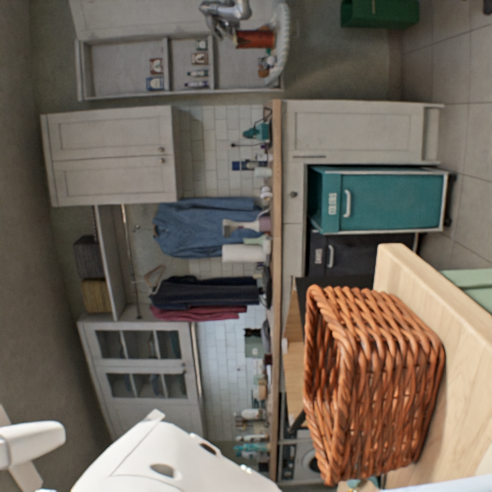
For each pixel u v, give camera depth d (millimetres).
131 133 2290
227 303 2515
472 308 395
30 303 2429
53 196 2403
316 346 606
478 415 328
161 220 2721
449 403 385
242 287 2738
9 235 2217
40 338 2519
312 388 629
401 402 408
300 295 1686
